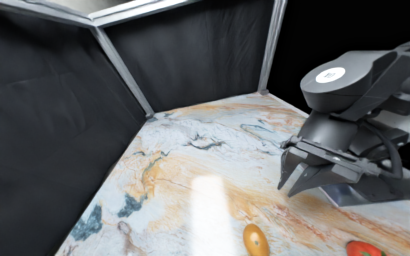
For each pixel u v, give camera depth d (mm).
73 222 298
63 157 309
